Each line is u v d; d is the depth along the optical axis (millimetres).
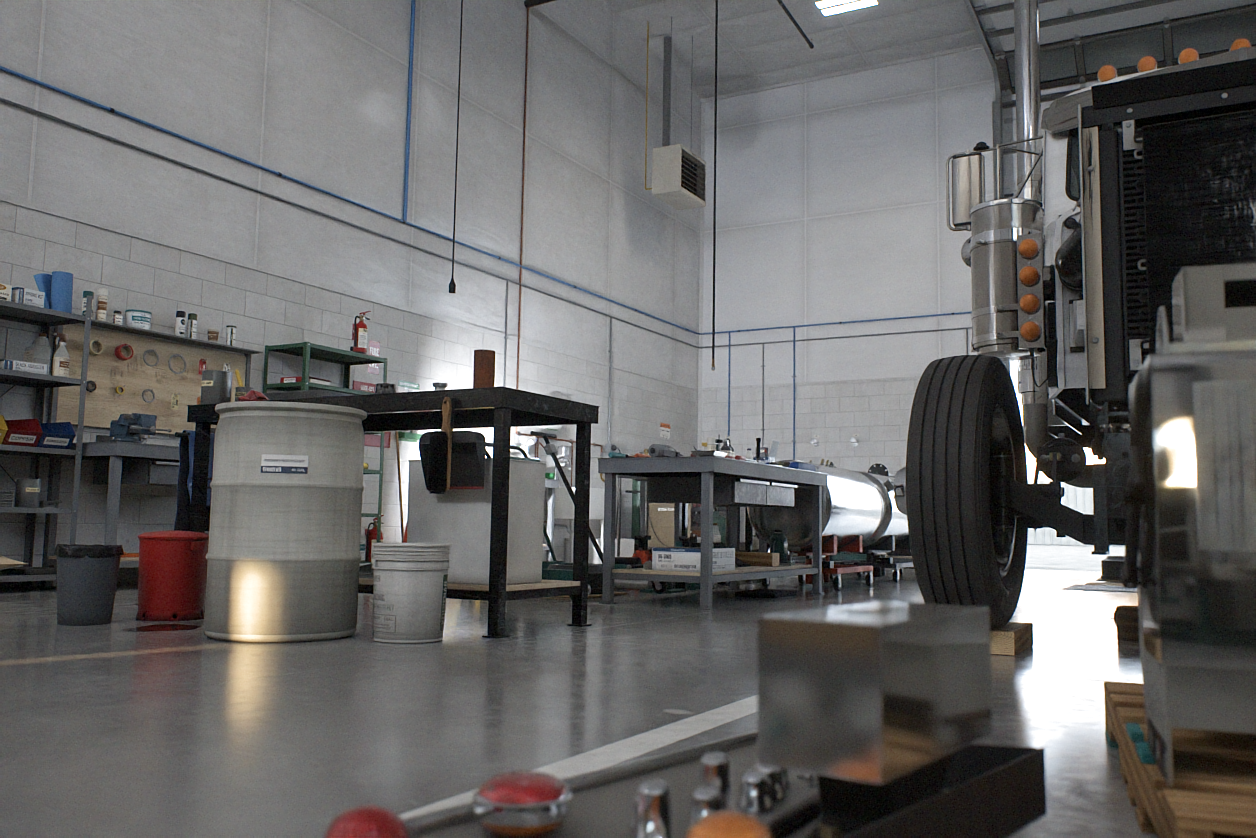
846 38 13990
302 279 8848
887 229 14321
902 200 14260
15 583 6682
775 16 13571
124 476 6888
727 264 15433
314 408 4033
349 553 4138
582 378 12687
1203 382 1434
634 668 3388
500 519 4265
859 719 1064
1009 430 4271
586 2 13077
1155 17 12333
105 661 3343
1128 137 3330
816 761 1087
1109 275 3332
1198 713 1431
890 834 1028
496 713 2542
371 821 1068
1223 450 1417
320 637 3998
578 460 4854
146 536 4714
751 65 14822
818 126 14953
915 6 13171
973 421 3702
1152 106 3313
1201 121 3199
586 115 12982
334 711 2533
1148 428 1513
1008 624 4207
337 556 4066
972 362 3945
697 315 15528
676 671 3334
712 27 13912
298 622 3944
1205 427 1428
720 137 15692
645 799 1170
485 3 11247
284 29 8788
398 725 2372
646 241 14232
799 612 1194
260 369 8444
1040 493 4012
